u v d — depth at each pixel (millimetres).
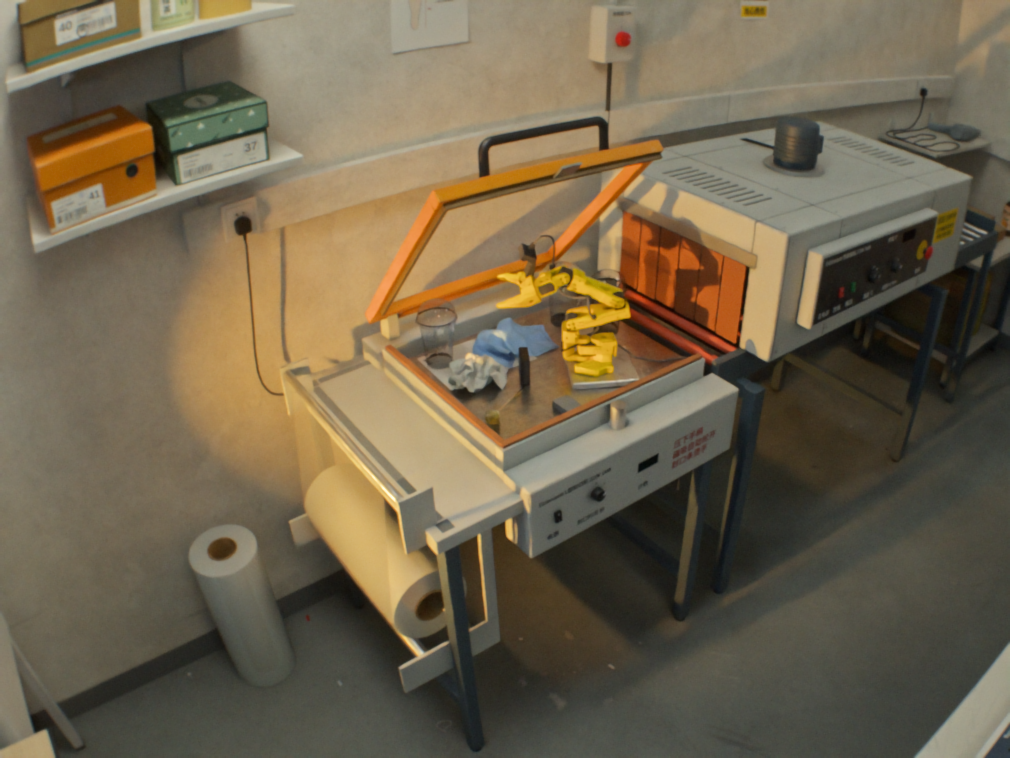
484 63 1873
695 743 1989
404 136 1830
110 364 1562
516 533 1662
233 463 1914
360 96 1699
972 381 3524
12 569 1544
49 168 1002
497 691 2105
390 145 1817
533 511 1587
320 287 1872
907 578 2495
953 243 2466
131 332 1569
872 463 2993
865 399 3016
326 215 1792
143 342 1601
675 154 2258
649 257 2168
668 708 2082
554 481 1591
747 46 2448
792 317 1966
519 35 1895
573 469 1623
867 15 2788
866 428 3180
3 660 1250
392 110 1773
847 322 2181
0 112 1128
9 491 1476
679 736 2007
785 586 2466
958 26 3289
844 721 2041
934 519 2735
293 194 1671
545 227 2268
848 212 1952
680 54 2280
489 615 1752
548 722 2030
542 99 2044
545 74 2009
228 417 1848
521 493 1579
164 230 1523
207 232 1566
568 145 2133
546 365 1945
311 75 1590
